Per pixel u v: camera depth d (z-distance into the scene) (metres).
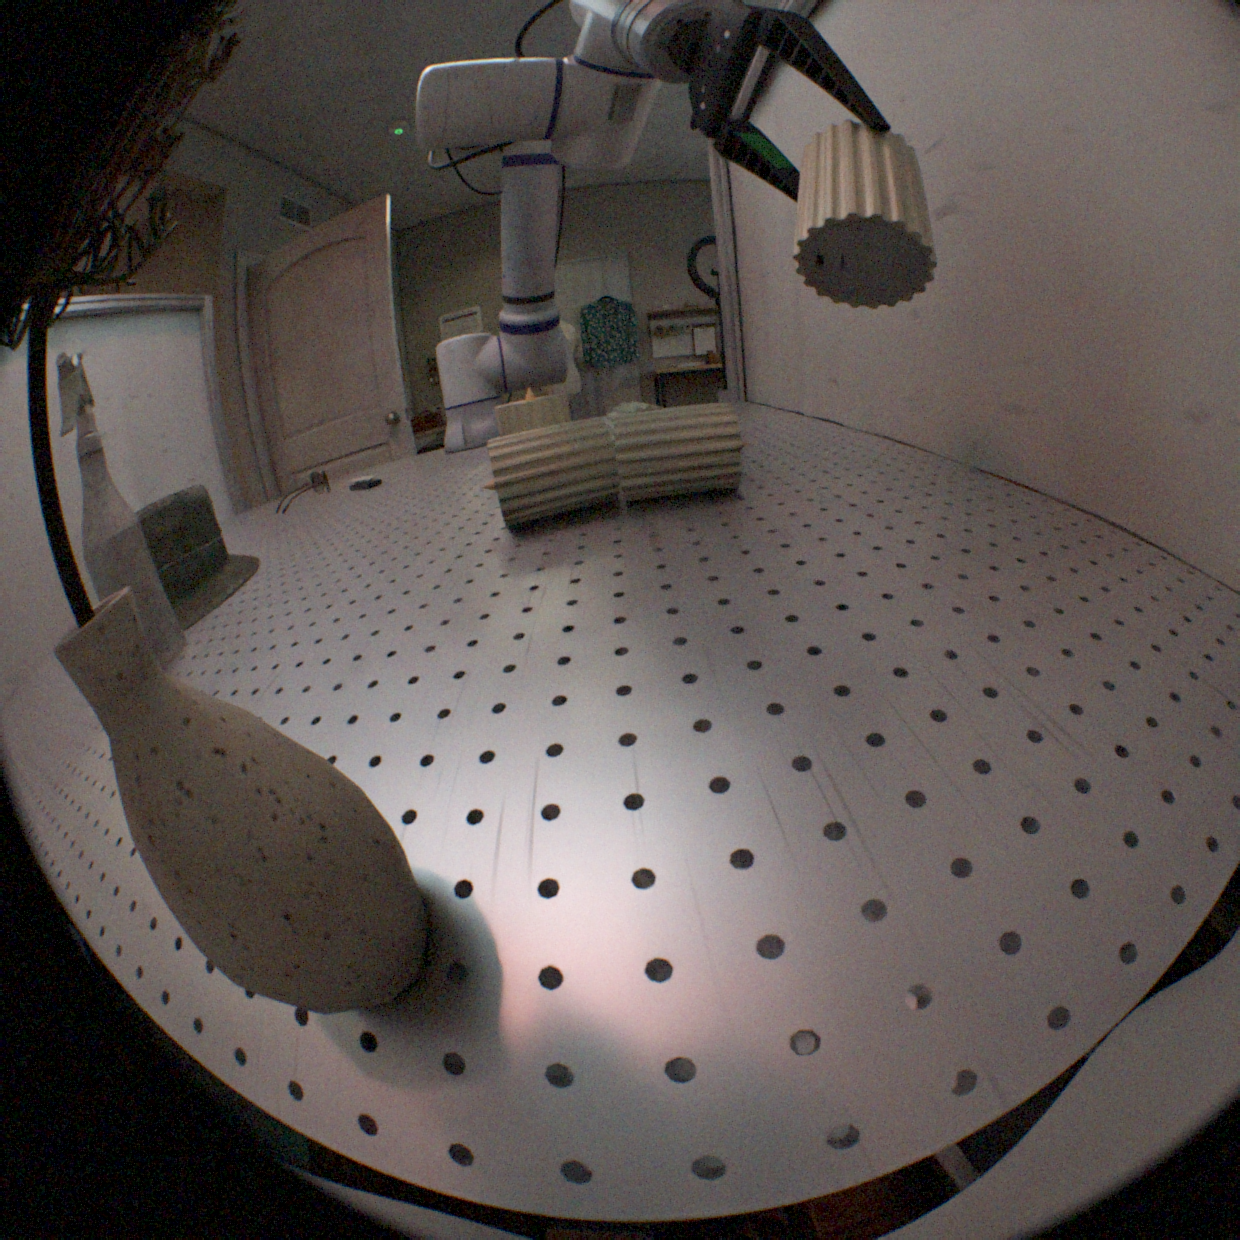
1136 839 0.062
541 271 0.785
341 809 0.051
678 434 0.327
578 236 3.090
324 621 0.204
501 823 0.098
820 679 0.150
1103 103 0.103
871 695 0.139
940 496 0.325
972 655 0.149
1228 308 0.103
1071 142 0.154
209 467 0.728
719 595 0.211
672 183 3.055
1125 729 0.096
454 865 0.082
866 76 0.318
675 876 0.086
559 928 0.071
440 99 0.173
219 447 0.757
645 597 0.214
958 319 0.370
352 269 1.202
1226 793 0.055
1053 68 0.116
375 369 1.448
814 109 0.460
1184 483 0.177
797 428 0.670
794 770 0.114
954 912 0.066
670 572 0.238
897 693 0.138
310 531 0.430
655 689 0.152
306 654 0.170
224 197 0.548
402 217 2.319
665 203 3.134
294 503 0.723
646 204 3.100
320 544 0.364
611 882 0.084
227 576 0.262
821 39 0.124
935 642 0.160
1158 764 0.079
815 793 0.106
